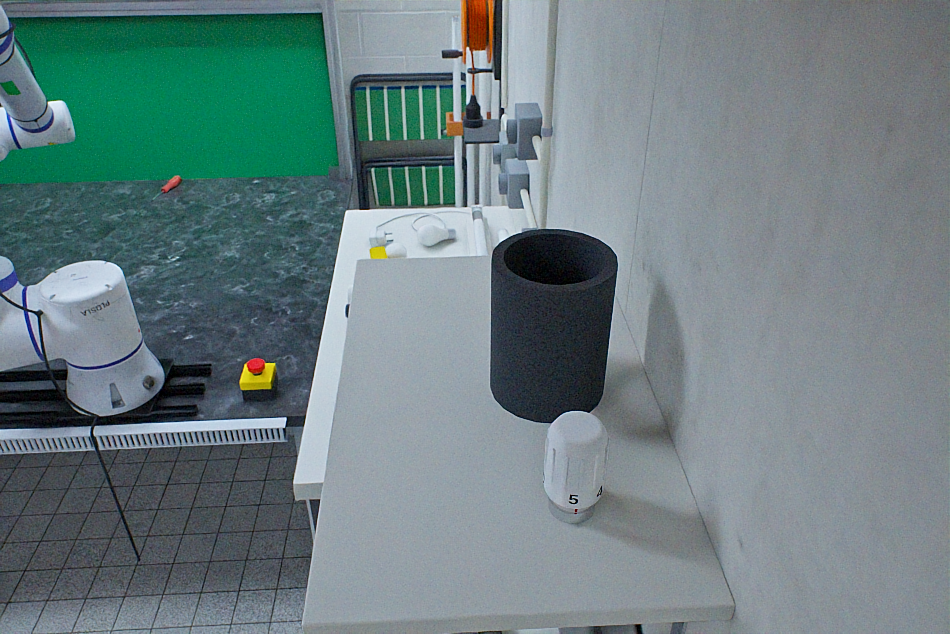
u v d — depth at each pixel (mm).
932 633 316
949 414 300
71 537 2286
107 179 2714
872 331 351
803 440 423
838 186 377
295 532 2295
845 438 378
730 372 526
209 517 2345
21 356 1522
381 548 572
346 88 3070
